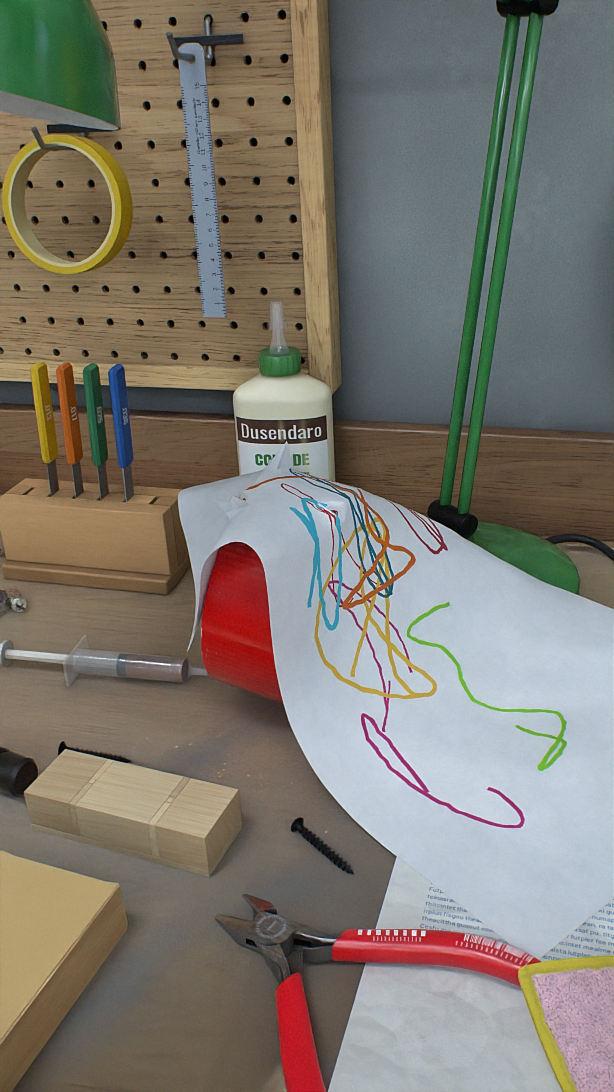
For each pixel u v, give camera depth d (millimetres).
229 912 461
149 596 728
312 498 543
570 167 680
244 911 461
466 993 416
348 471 803
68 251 781
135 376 807
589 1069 379
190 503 614
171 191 737
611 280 704
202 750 567
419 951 423
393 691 556
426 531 598
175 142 721
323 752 526
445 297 740
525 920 447
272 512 522
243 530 504
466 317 641
